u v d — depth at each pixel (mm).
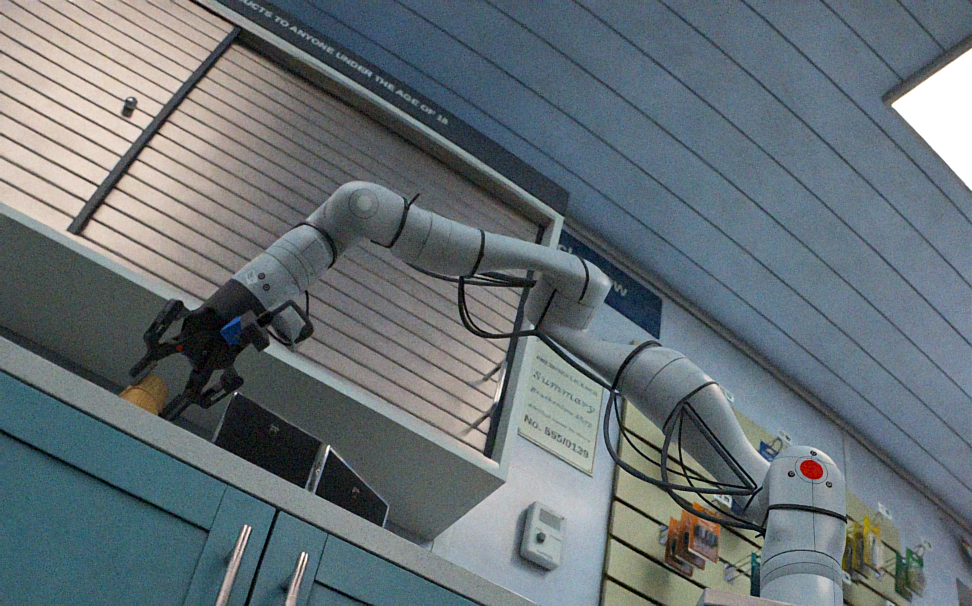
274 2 1732
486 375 1559
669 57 1858
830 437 2764
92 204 1118
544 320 1195
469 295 1624
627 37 1820
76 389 804
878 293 2400
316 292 1387
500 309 1663
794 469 1060
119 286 1133
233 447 1079
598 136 2062
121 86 1208
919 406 2757
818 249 2296
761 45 1810
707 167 2112
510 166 1782
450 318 1571
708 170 2120
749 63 1853
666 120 2006
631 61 1873
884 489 2884
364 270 1472
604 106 1983
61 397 790
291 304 930
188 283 1227
